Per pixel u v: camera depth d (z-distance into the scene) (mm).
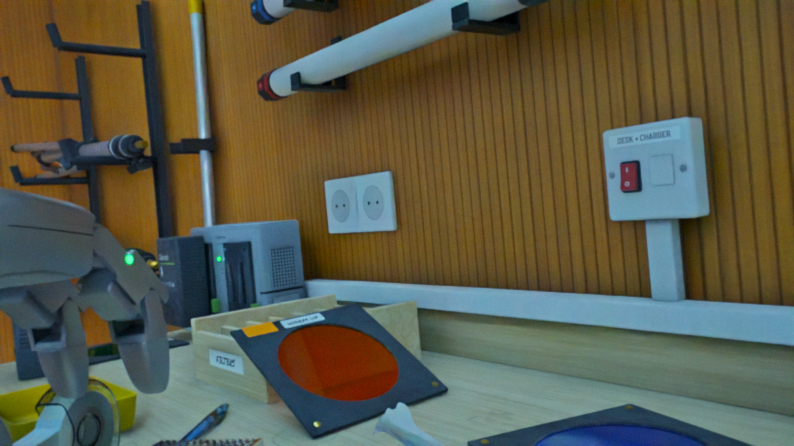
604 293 713
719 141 608
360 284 987
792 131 562
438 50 882
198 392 796
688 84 626
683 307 595
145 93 1643
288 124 1196
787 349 548
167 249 1166
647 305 621
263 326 716
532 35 761
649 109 658
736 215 601
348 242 1078
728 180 604
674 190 600
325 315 760
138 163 1503
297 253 1081
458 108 861
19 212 306
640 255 677
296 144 1180
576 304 682
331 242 1117
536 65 759
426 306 864
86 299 356
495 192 823
